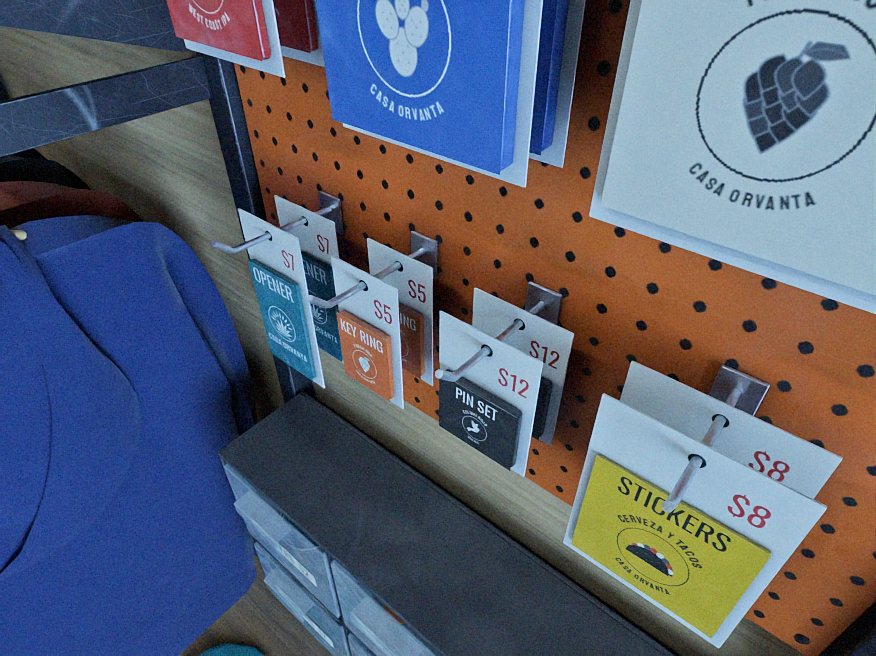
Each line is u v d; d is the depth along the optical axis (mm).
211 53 354
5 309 494
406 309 405
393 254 391
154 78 433
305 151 446
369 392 621
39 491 589
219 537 842
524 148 246
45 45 724
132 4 411
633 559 326
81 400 580
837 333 256
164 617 819
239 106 475
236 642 1207
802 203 179
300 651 1193
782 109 170
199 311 697
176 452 710
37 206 603
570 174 304
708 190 195
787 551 256
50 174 721
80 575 681
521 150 247
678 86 185
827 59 157
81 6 388
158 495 721
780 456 273
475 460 548
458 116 245
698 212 201
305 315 447
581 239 319
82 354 560
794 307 262
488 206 352
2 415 539
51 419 575
